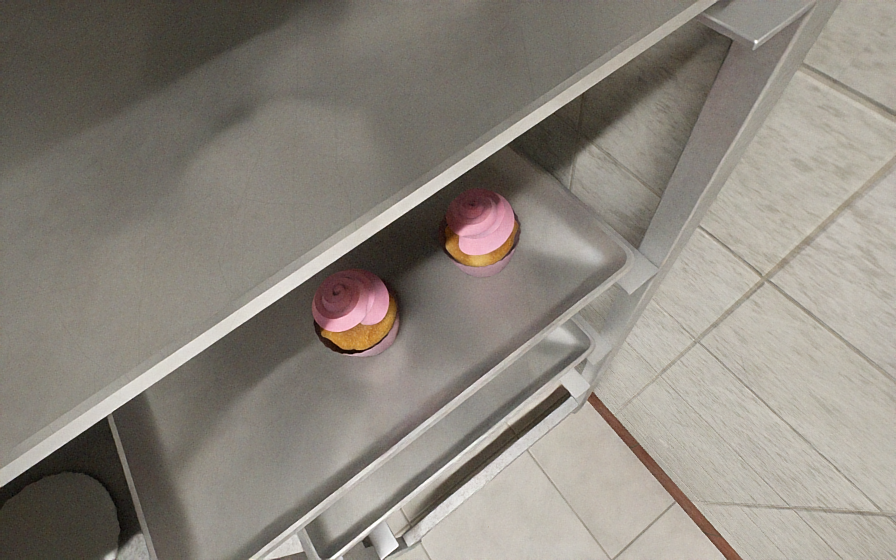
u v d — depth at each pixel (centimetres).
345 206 14.5
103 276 14.5
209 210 15.2
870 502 38.8
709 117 23.1
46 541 53.1
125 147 17.2
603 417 99.8
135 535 53.0
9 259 15.4
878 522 39.6
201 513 32.0
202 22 20.2
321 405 34.3
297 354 36.4
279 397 35.0
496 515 94.9
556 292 35.8
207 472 33.2
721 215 32.9
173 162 16.5
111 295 14.2
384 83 16.8
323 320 30.5
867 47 19.6
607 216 46.4
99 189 16.3
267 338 37.4
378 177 14.9
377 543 68.9
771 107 22.2
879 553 42.3
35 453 10.1
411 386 34.0
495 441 101.4
